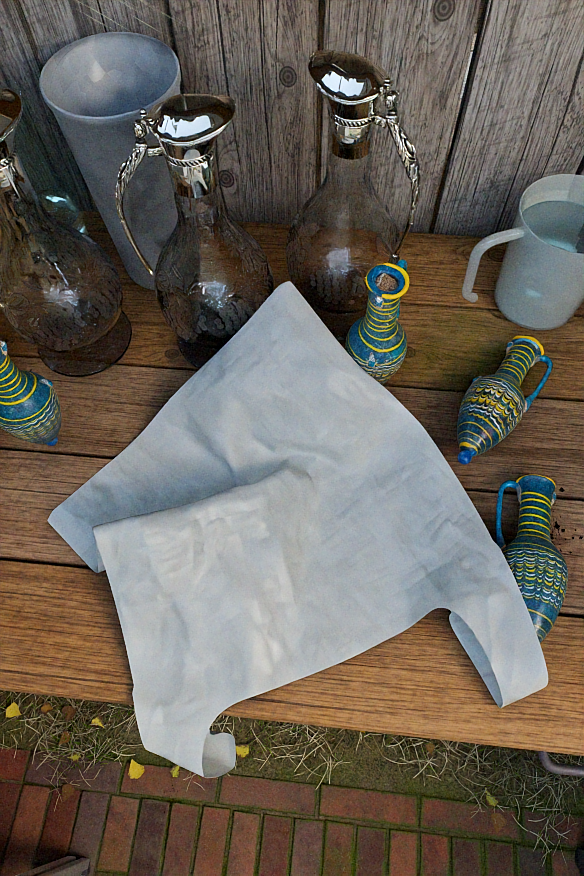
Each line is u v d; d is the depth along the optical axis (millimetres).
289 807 1291
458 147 715
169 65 613
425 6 589
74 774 1325
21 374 583
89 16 629
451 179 754
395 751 1333
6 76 695
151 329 762
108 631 599
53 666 585
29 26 644
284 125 714
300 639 590
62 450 689
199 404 657
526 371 691
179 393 676
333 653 582
